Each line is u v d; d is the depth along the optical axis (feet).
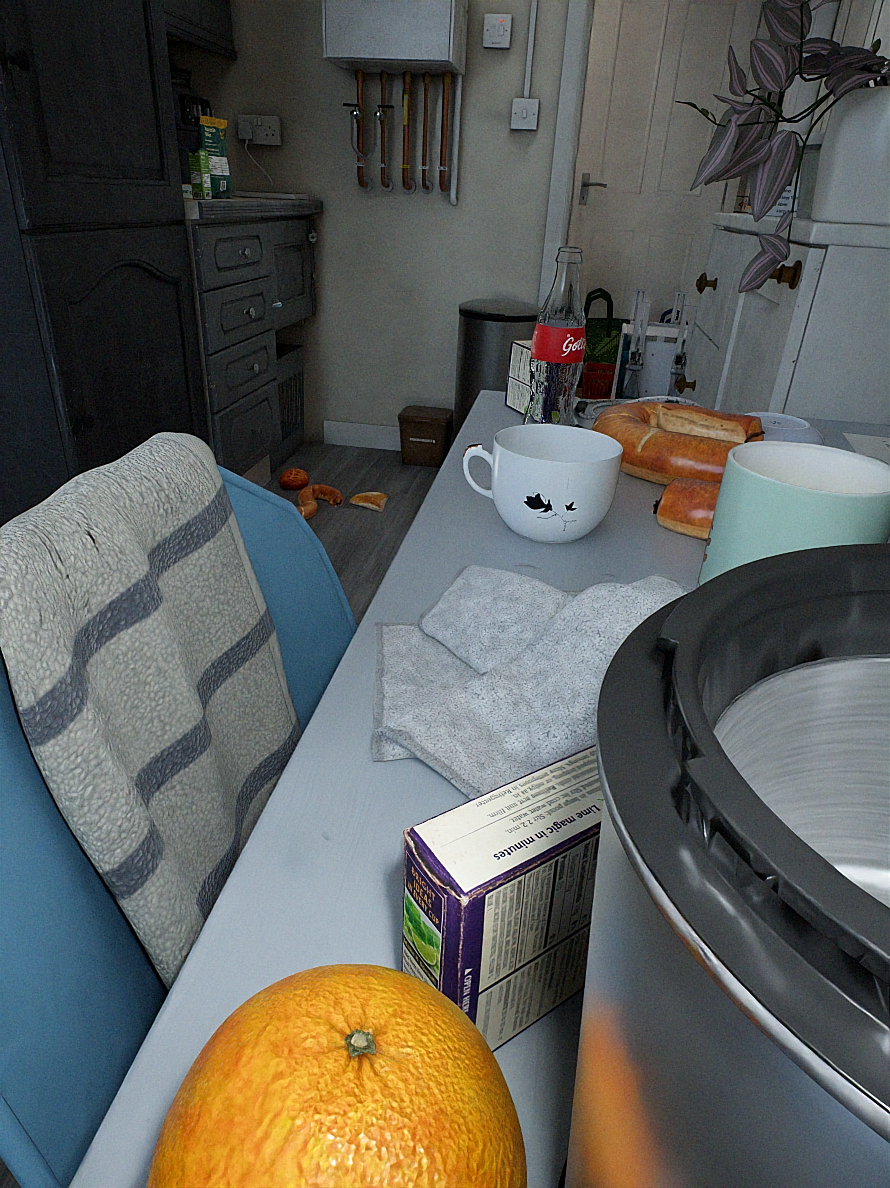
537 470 1.593
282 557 1.678
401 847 0.906
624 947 0.284
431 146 8.444
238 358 7.257
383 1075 0.447
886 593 0.393
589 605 1.118
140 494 1.181
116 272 5.279
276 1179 0.399
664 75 12.283
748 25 11.811
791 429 2.504
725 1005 0.220
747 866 0.219
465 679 1.213
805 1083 0.199
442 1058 0.466
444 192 8.616
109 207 5.071
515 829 0.624
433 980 0.632
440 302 9.211
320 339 9.665
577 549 1.700
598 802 0.658
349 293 9.338
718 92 12.260
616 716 0.306
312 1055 0.452
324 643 1.825
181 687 1.205
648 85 12.380
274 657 1.523
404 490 8.820
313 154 8.677
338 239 9.064
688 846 0.243
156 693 1.172
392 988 0.506
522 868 0.589
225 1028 0.492
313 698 1.804
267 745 1.530
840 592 0.393
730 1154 0.236
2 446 5.060
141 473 1.199
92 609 1.060
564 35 7.777
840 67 2.500
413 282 9.154
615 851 0.289
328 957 0.772
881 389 2.951
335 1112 0.423
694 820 0.244
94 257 4.976
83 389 5.033
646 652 0.349
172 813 1.233
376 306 9.358
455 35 7.271
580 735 1.032
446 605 1.321
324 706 1.144
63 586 0.999
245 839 1.486
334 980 0.509
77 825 0.990
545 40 7.822
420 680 1.204
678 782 0.270
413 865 0.609
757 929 0.215
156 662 1.160
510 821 0.632
